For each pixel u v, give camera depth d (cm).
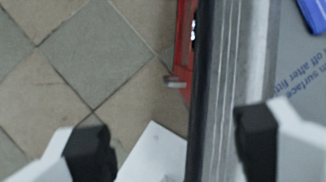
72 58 125.5
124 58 126.4
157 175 130.4
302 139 7.1
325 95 52.4
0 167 128.8
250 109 8.7
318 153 6.8
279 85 51.9
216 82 36.9
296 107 52.4
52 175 7.6
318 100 52.5
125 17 124.8
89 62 126.0
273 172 8.3
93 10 124.0
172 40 126.4
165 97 128.6
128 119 128.9
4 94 125.8
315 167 7.0
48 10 123.2
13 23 123.1
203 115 38.9
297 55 51.5
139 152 129.1
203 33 38.9
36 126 127.7
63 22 124.1
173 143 129.3
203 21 38.9
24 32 123.8
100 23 124.6
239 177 32.9
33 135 128.0
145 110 128.8
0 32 123.2
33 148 128.5
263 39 31.1
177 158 130.0
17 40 123.9
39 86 126.1
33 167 7.6
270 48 31.6
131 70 126.9
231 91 34.3
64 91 126.7
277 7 34.9
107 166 9.3
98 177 8.3
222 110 35.7
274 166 8.3
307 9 48.8
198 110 39.7
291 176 7.8
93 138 8.6
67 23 124.1
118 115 128.6
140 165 129.6
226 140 34.9
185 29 110.5
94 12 124.1
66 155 8.0
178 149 129.6
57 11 123.4
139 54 126.4
